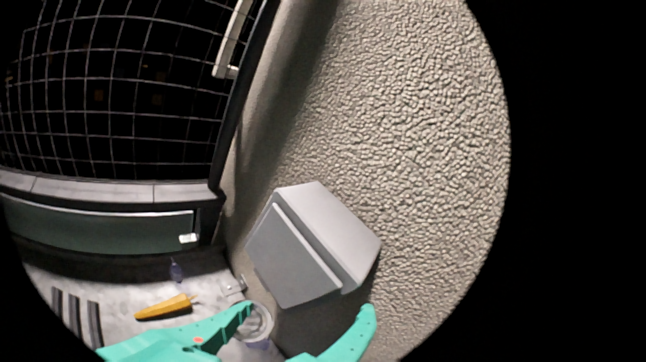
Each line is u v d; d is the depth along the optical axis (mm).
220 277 249
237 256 256
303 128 152
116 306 93
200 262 266
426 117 56
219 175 258
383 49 77
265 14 151
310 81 144
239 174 258
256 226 122
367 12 78
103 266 144
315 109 140
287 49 171
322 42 127
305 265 71
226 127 220
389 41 70
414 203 61
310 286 64
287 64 172
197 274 238
